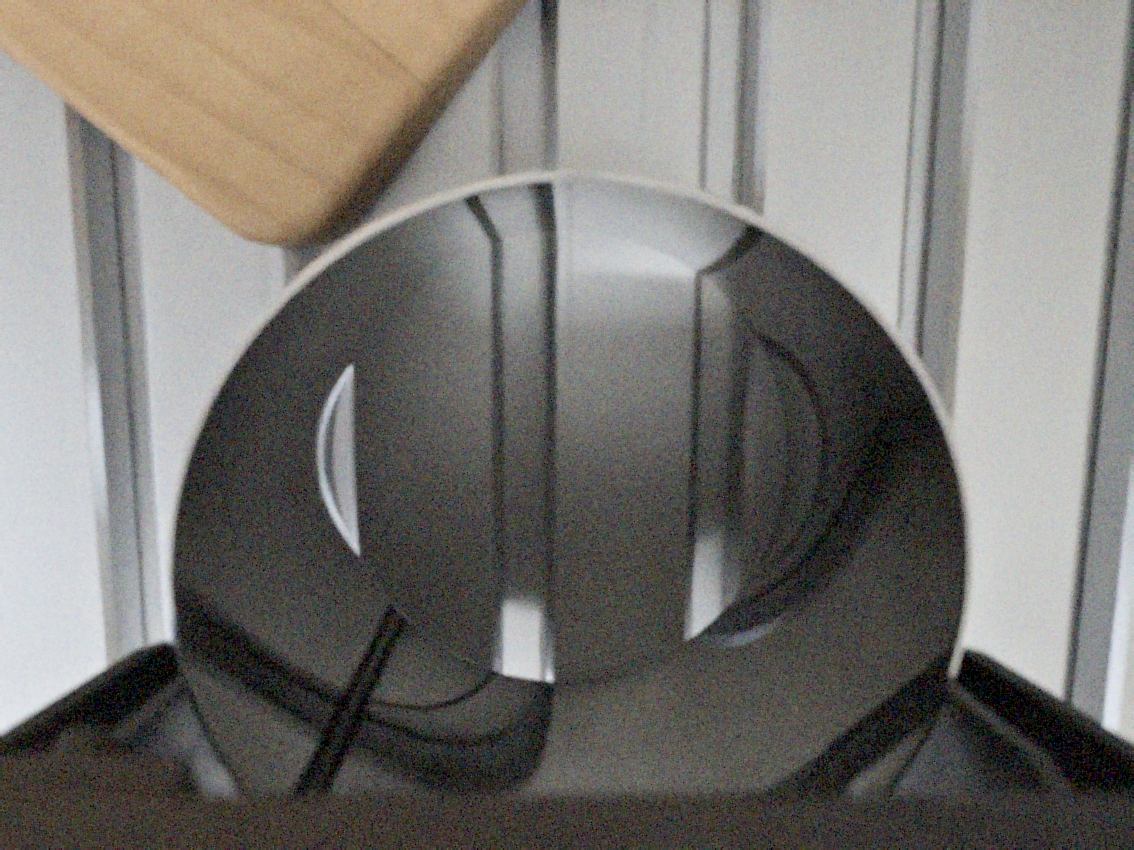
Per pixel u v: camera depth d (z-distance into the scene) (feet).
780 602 0.420
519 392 0.495
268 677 0.319
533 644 0.517
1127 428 0.474
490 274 0.446
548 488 0.467
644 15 0.428
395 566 0.468
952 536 0.274
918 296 0.490
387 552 0.467
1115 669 0.486
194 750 0.278
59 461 0.457
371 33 0.371
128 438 0.489
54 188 0.436
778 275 0.309
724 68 0.470
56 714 0.279
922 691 0.283
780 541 0.452
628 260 0.446
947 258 0.459
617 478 0.462
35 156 0.434
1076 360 0.457
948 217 0.458
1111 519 0.487
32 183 0.436
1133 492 0.471
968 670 0.314
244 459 0.316
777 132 0.437
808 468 0.423
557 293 0.448
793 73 0.433
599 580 0.471
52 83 0.374
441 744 0.383
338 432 0.496
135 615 0.498
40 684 0.475
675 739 0.390
